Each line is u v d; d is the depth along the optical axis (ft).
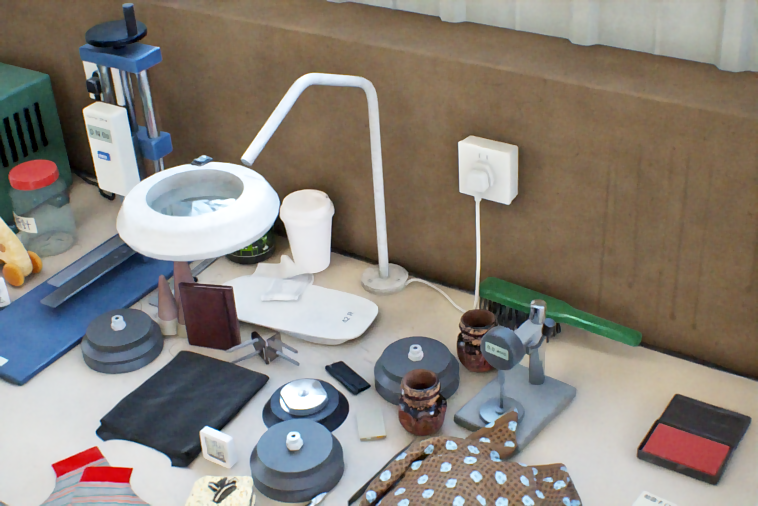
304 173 6.342
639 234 5.285
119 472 4.952
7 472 5.007
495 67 5.290
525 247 5.707
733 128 4.760
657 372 5.349
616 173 5.194
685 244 5.169
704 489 4.674
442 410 5.064
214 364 5.528
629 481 4.741
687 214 5.087
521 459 4.896
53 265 6.493
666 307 5.398
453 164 5.710
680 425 5.006
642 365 5.401
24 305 6.082
